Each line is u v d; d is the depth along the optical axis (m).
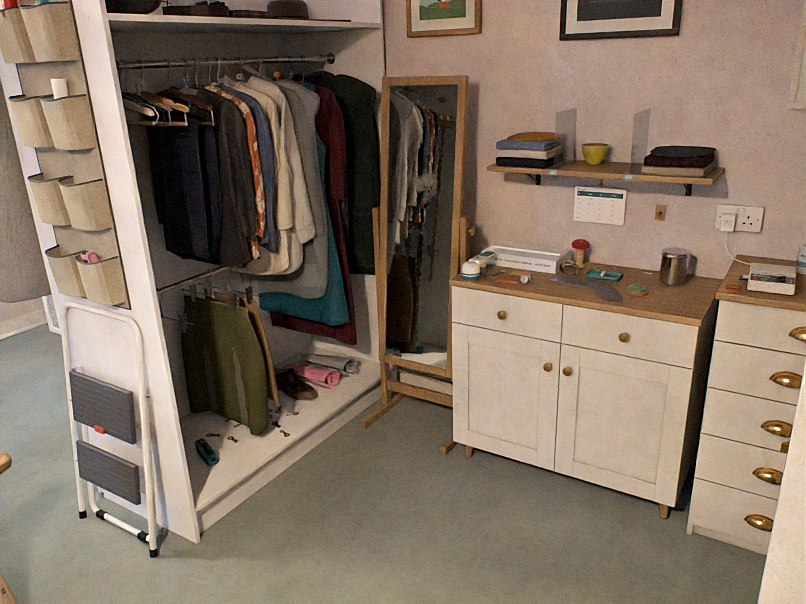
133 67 2.166
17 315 4.362
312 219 2.666
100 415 2.295
